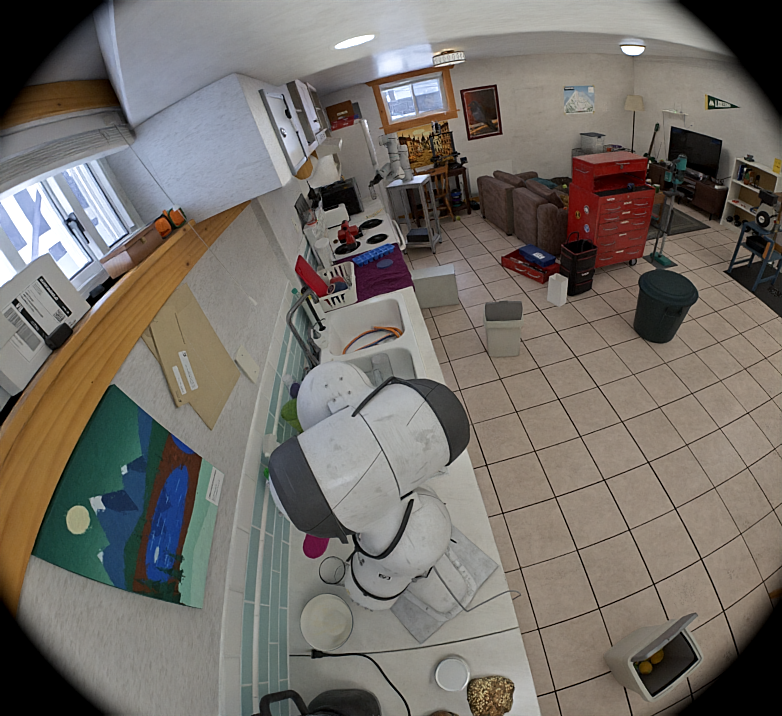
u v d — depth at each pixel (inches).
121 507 15.98
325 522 10.10
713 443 56.60
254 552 28.49
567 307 103.40
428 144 166.57
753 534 39.37
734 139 92.01
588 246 99.00
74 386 15.10
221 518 26.27
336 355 58.36
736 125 86.52
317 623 27.56
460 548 30.49
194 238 32.26
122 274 22.64
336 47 26.50
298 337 51.72
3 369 11.15
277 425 42.26
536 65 136.03
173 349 26.01
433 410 11.84
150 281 24.18
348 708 18.38
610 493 58.85
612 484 60.02
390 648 25.06
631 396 73.21
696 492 51.33
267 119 30.29
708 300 86.70
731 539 41.36
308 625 26.92
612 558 49.68
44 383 12.50
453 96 148.17
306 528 10.14
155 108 21.31
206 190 29.83
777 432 49.98
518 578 53.04
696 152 115.03
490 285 123.53
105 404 17.21
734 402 60.62
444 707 19.89
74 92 14.73
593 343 89.25
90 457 14.95
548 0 18.22
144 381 22.17
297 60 27.32
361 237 99.88
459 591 25.55
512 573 54.07
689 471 55.01
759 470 47.11
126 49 8.77
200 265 33.85
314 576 32.07
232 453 31.41
